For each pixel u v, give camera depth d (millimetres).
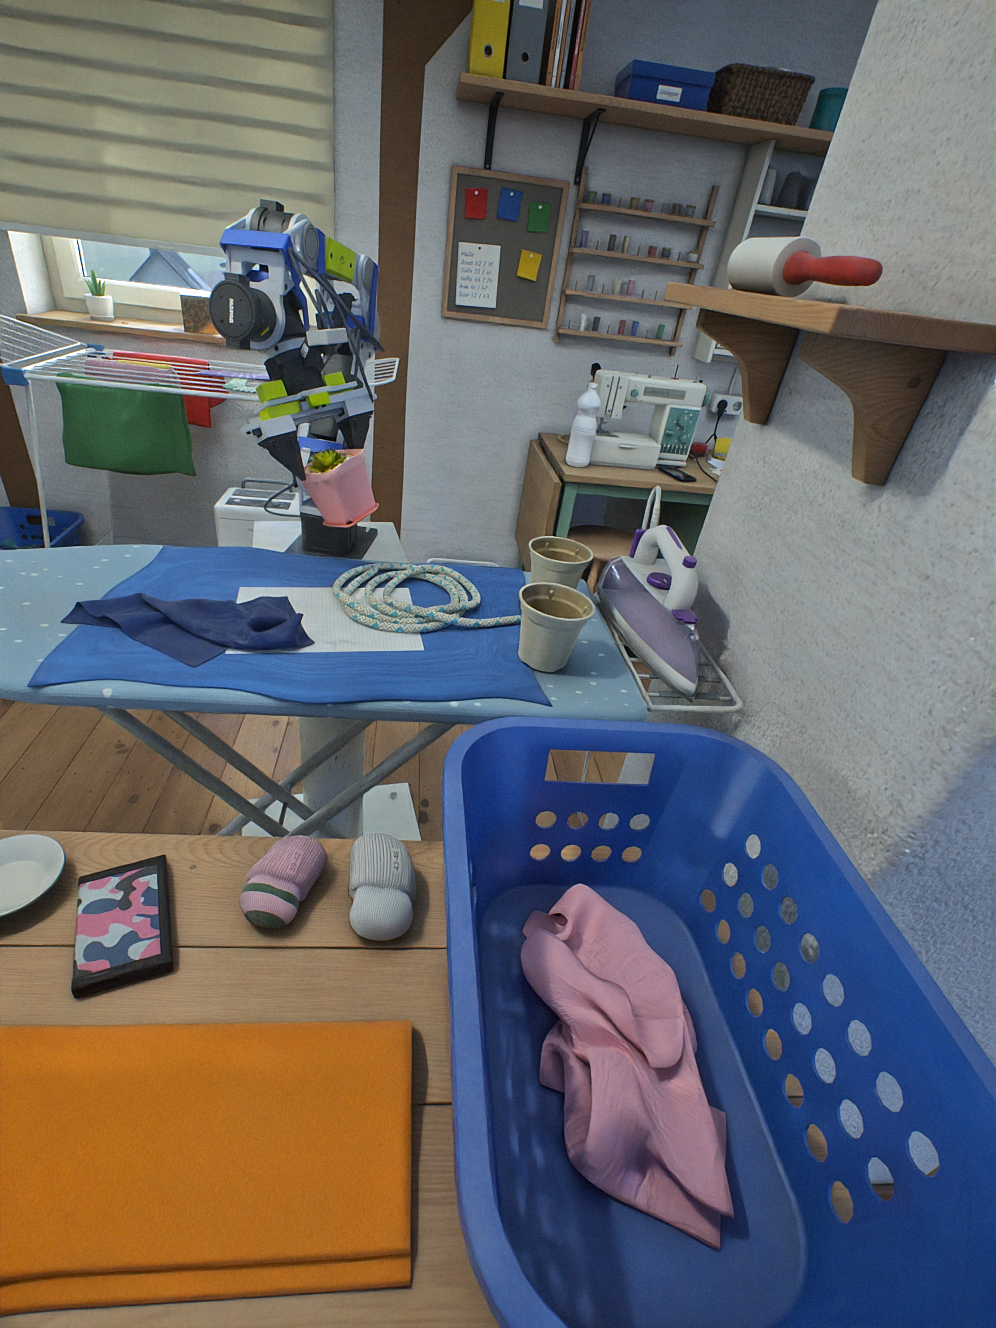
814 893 504
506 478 2621
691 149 2047
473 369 2378
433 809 1747
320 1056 489
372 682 705
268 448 797
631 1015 510
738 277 687
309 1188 436
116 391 1891
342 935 606
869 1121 421
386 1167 449
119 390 1894
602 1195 455
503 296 2239
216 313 705
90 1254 397
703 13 1869
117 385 1791
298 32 1828
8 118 1893
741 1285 422
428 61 1891
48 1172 428
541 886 673
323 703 666
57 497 2555
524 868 661
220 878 644
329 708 675
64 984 541
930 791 522
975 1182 354
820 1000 478
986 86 506
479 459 2570
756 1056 528
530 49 1724
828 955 479
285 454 798
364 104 1938
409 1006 557
